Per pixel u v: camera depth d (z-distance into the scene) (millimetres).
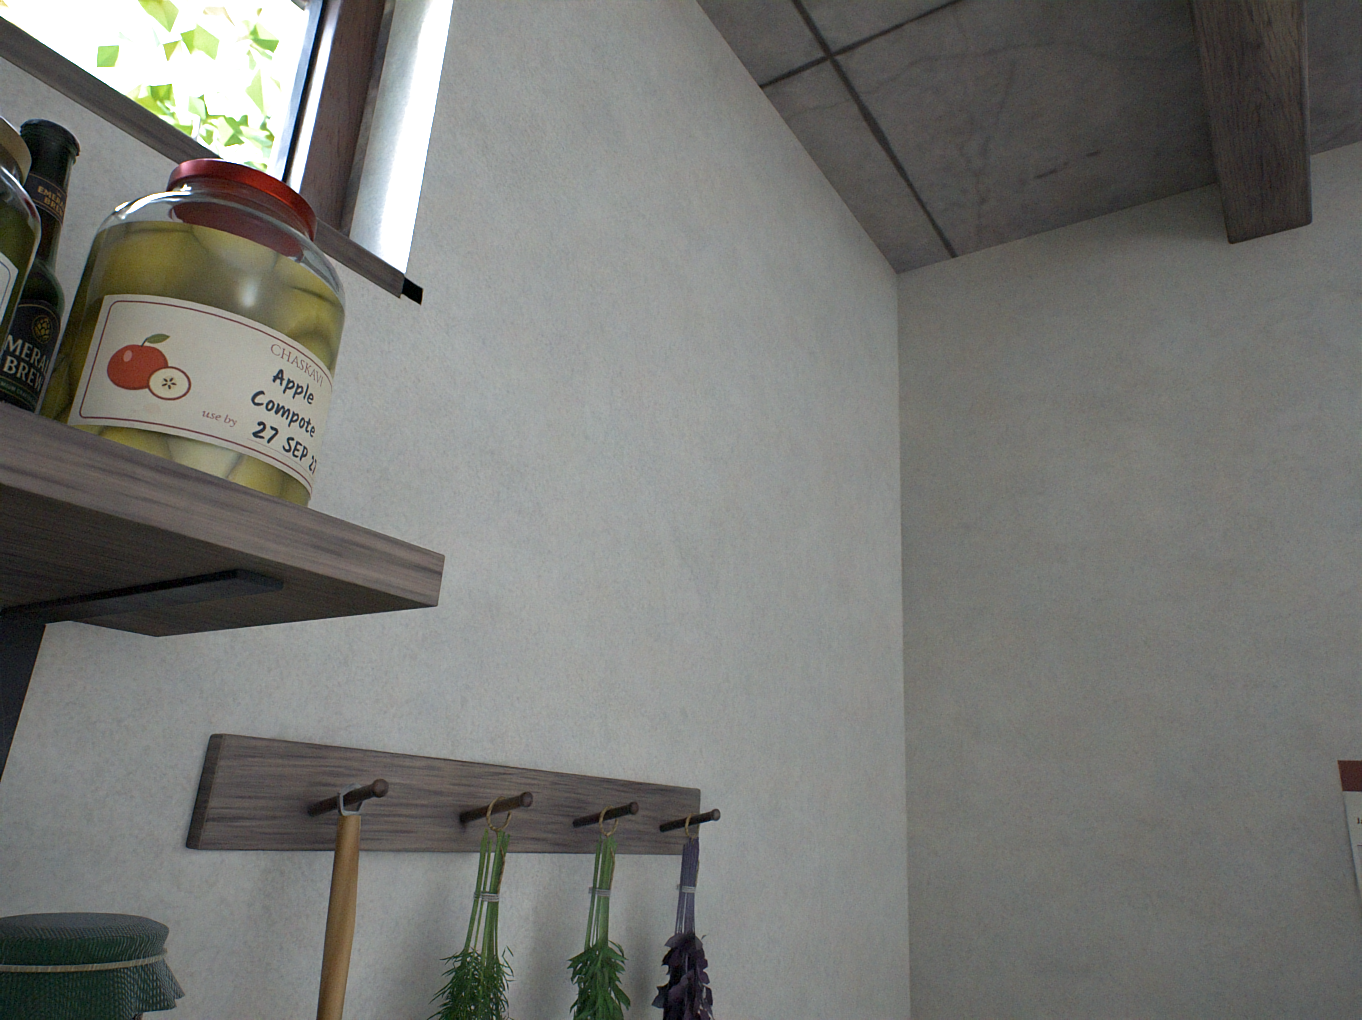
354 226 922
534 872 883
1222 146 1432
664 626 1117
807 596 1458
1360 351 1501
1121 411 1682
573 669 967
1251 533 1509
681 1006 938
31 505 341
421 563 464
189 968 611
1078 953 1469
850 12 1404
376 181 924
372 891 733
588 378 1054
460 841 787
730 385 1335
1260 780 1404
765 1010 1196
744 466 1339
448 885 796
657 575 1119
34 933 391
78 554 408
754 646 1295
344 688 735
